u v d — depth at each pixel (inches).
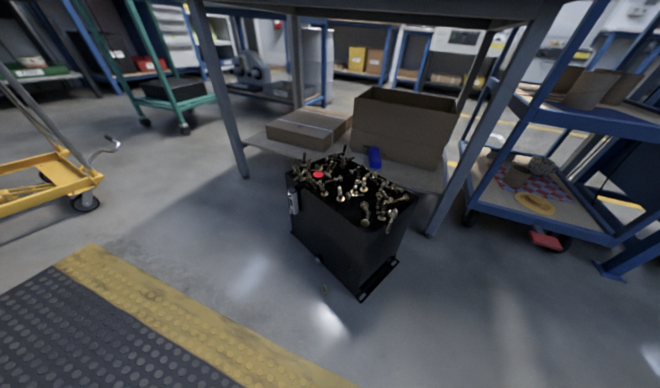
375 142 39.72
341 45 158.43
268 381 20.85
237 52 90.64
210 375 20.90
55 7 81.74
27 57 72.49
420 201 45.93
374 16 42.24
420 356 23.56
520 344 25.24
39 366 20.53
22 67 75.27
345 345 23.87
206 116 76.64
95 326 23.41
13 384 19.44
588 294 31.12
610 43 100.70
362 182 24.05
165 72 102.97
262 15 61.45
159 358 21.66
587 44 105.83
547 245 28.56
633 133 22.21
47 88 85.42
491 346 24.85
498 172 42.52
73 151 32.66
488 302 29.06
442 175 37.92
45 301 25.05
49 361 20.87
